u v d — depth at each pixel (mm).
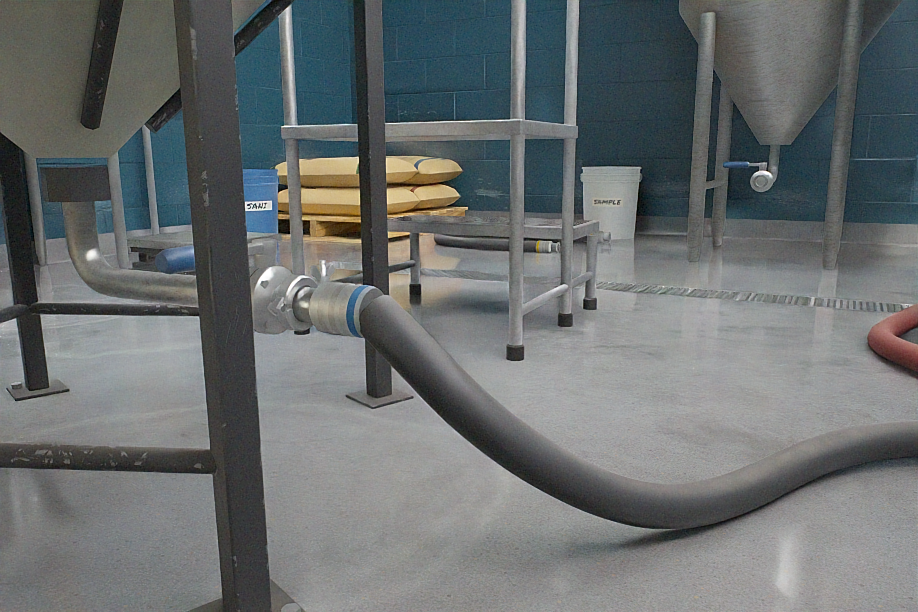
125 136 941
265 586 679
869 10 2655
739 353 1612
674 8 3775
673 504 801
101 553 812
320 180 3828
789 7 2634
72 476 1009
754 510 901
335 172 3756
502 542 830
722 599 721
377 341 742
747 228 3803
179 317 2011
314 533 853
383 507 915
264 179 3639
